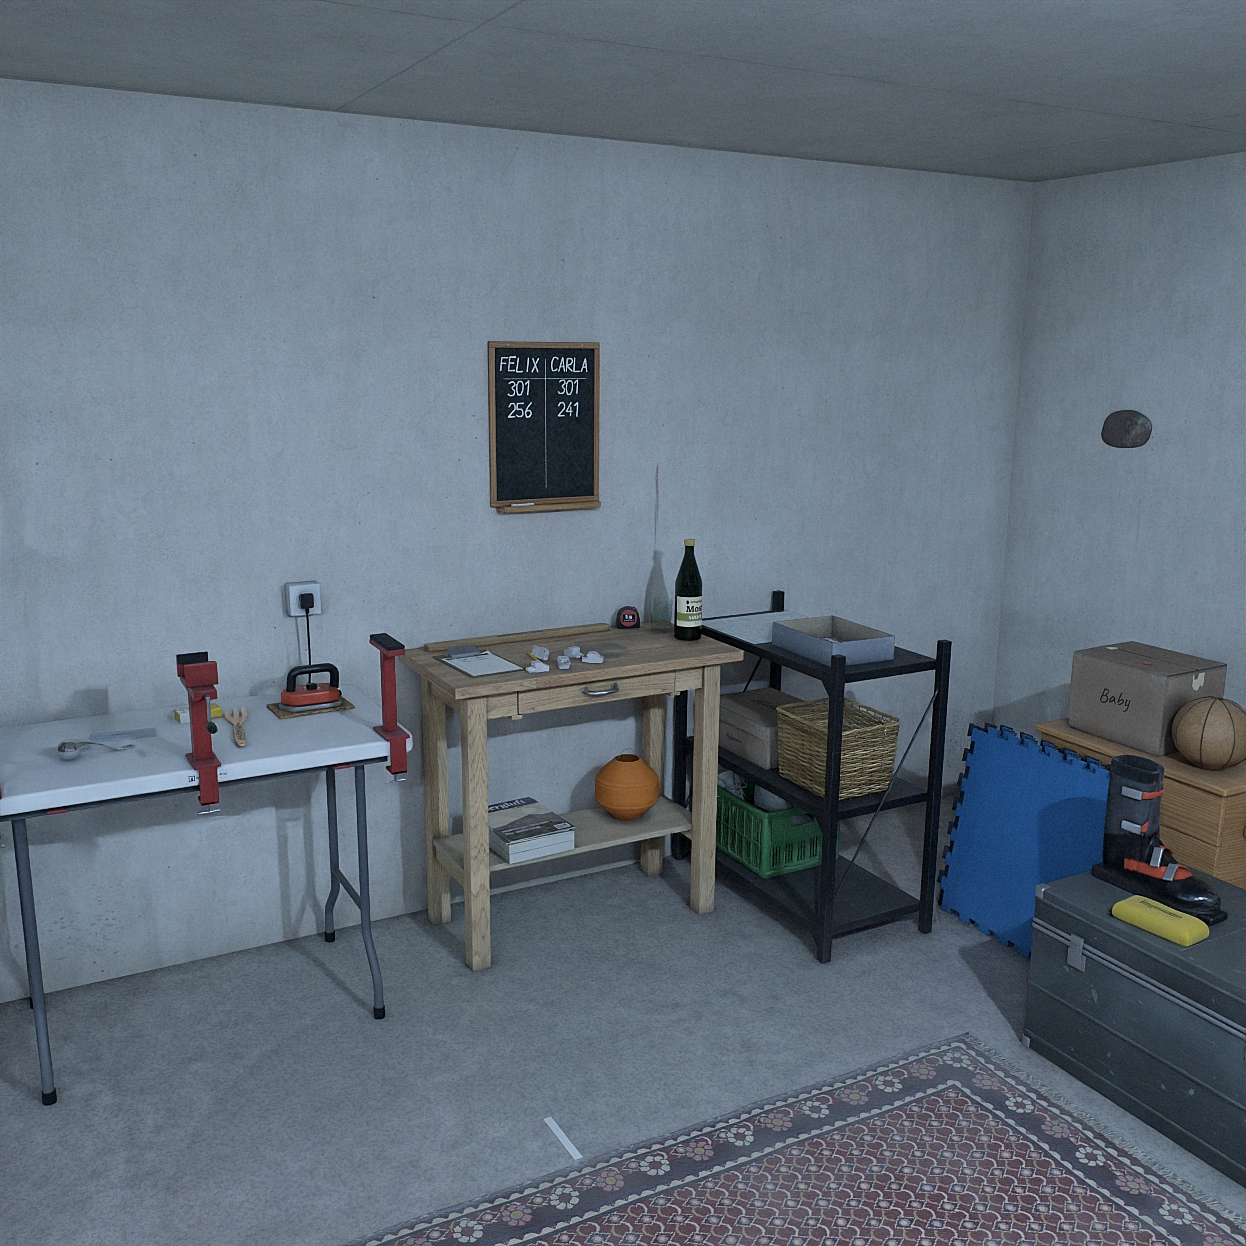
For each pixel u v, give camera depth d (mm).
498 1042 3037
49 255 2912
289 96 2971
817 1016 3169
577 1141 2661
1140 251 4004
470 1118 2737
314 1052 2987
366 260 3275
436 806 3572
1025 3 2121
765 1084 2874
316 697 3186
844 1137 2673
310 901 3562
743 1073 2917
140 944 3345
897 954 3498
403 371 3384
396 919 3684
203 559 3224
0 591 3004
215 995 3244
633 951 3501
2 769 2741
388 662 2970
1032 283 4413
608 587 3840
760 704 3925
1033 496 4506
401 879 3691
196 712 2764
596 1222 2406
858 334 4116
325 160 3174
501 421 3546
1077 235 4219
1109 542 4227
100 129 2912
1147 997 2700
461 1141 2658
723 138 3509
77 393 3000
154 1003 3202
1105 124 3240
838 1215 2432
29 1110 2751
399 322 3352
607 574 3828
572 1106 2784
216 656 3291
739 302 3865
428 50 2496
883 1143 2654
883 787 3530
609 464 3755
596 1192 2492
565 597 3772
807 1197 2482
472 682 3190
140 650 3192
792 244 3918
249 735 2995
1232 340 3749
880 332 4160
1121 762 2950
